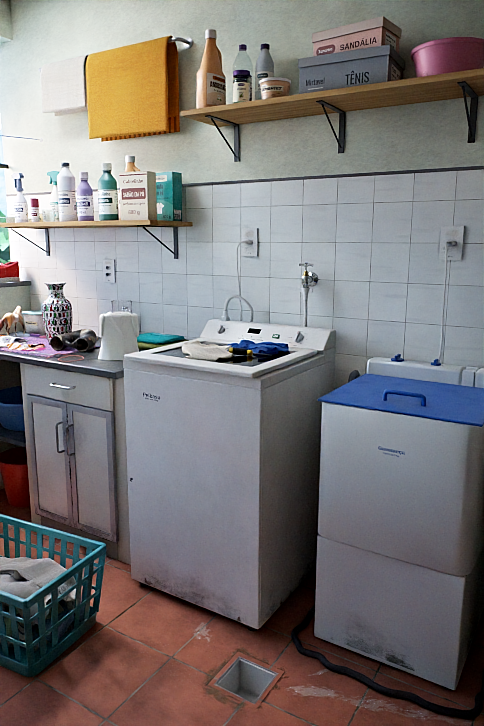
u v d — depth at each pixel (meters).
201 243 2.665
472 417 1.632
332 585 1.916
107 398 2.338
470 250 2.061
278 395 1.942
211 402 1.948
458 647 1.722
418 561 1.731
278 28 2.299
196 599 2.137
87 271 3.080
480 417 1.632
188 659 1.907
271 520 2.000
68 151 3.008
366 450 1.760
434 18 1.998
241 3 2.364
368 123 2.176
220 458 1.967
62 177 2.693
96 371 2.316
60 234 3.141
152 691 1.771
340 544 1.874
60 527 2.671
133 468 2.197
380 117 2.149
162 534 2.174
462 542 1.657
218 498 2.001
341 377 2.406
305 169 2.338
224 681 1.842
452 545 1.668
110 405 2.337
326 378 2.278
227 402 1.913
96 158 2.915
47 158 3.097
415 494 1.701
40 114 3.070
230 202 2.547
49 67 2.844
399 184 2.153
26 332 3.231
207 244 2.648
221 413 1.933
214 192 2.582
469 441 1.598
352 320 2.339
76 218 2.761
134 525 2.247
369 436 1.747
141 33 2.647
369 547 1.810
